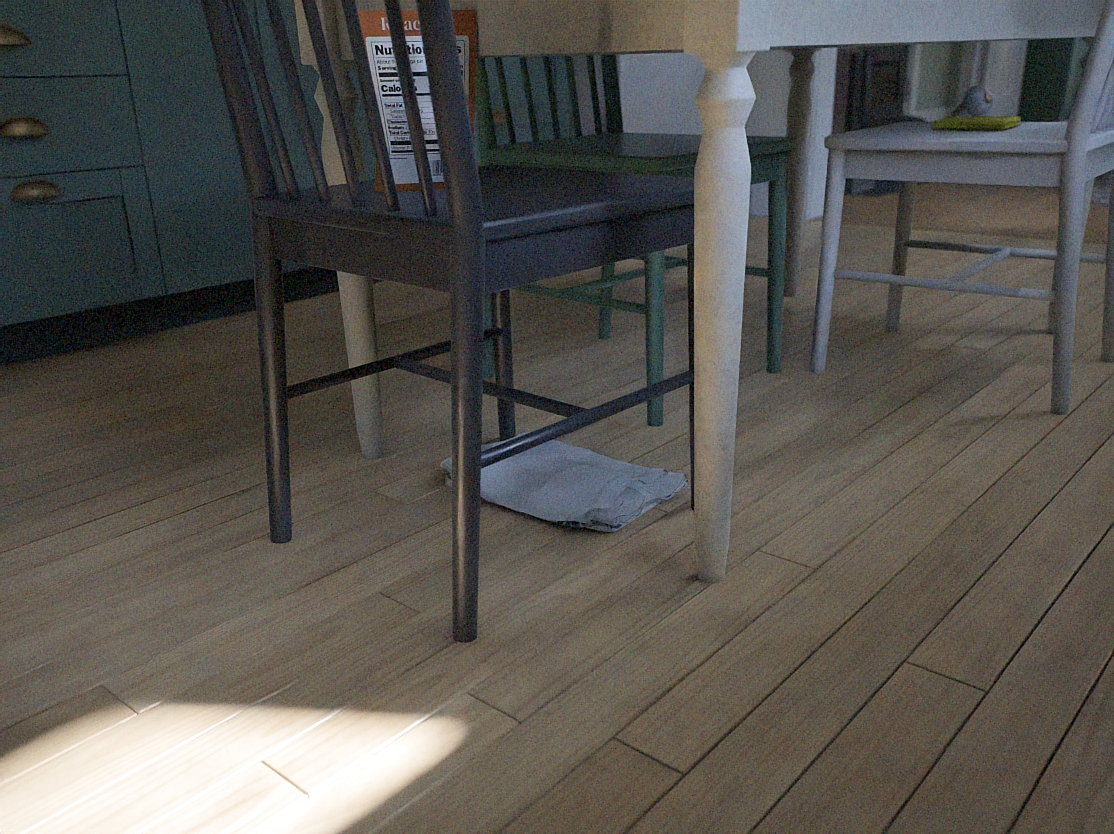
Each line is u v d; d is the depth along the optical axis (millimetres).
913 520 1341
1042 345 2113
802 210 2513
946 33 1389
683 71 3423
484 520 1375
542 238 1043
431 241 996
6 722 981
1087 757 892
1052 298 1671
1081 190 1601
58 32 2048
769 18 995
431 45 891
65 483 1541
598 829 820
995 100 7352
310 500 1455
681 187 1183
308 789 875
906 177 1764
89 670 1060
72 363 2174
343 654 1073
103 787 888
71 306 2173
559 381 1963
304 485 1508
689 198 1190
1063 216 1620
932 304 2472
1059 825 816
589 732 937
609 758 901
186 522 1396
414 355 1433
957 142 1684
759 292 2653
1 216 2041
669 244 1210
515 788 868
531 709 972
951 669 1019
